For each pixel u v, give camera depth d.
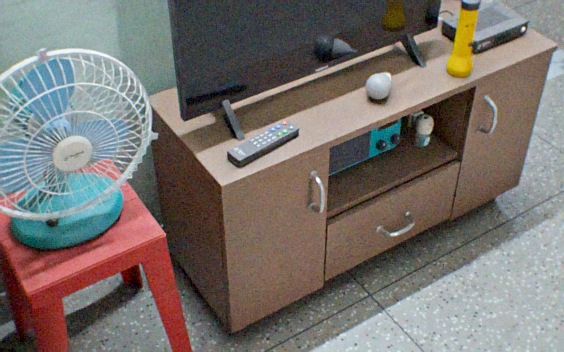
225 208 1.618
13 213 1.424
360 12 1.769
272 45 1.673
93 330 1.971
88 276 1.544
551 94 2.765
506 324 1.985
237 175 1.590
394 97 1.800
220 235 1.688
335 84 1.841
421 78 1.860
